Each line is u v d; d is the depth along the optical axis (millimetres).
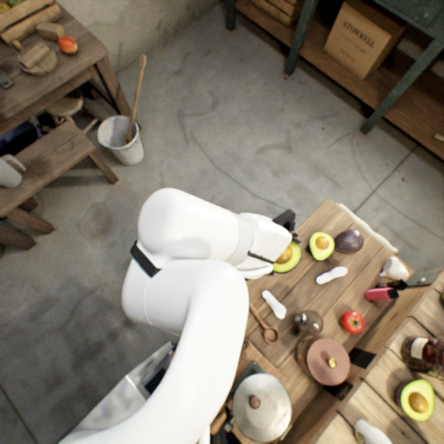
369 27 1485
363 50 1588
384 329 699
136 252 265
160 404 168
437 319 640
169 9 1903
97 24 1630
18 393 1326
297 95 1919
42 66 1143
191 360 177
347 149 1786
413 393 558
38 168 1263
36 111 1229
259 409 455
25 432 1276
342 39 1642
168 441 170
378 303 729
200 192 1674
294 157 1762
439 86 1707
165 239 243
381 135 1825
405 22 1455
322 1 1933
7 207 1201
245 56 2025
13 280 1493
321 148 1786
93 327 1424
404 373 603
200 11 2108
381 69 1744
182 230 243
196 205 263
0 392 1326
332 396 649
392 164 1756
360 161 1760
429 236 1608
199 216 259
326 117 1864
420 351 557
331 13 1897
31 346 1391
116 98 1471
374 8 1487
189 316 191
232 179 1705
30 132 1600
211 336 190
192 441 184
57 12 1231
